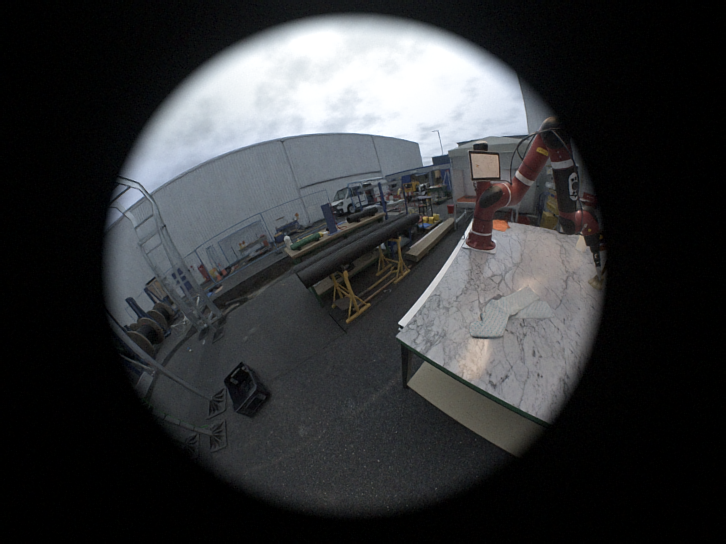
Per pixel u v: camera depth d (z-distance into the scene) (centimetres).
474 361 25.7
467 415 38.7
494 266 51.0
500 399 14.7
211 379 103.0
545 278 30.5
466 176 277.6
